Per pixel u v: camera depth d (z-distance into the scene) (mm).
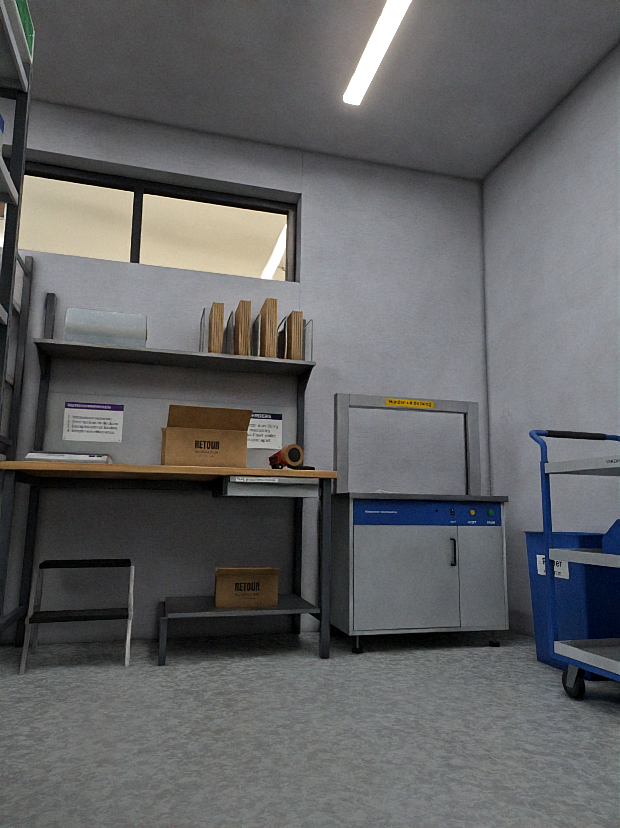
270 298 3360
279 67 3152
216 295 3555
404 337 3848
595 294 3024
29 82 1863
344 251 3824
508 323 3760
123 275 3425
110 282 3400
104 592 3152
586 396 3043
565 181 3307
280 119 3560
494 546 3156
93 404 3255
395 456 3708
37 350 3019
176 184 3726
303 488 2873
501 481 3738
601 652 2274
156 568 3237
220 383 3482
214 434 2949
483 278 4075
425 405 3421
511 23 2864
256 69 3168
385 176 3988
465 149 3828
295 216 3917
